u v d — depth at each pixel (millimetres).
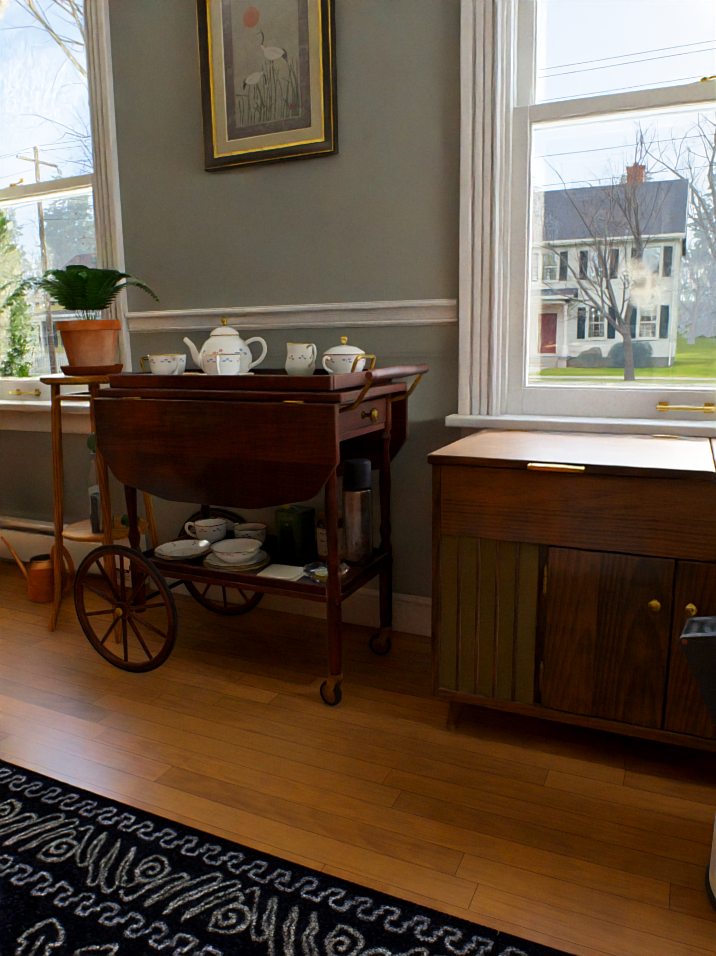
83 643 1956
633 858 1107
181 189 2064
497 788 1296
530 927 979
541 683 1349
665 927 971
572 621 1305
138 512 2368
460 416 1777
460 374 1787
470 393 1796
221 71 1919
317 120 1831
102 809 1241
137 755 1416
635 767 1348
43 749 1438
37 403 2405
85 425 2379
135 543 1761
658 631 1242
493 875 1080
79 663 1832
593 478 1241
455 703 1475
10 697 1654
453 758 1393
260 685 1706
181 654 1881
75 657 1868
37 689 1693
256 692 1671
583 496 1255
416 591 1979
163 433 1595
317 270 1927
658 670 1254
